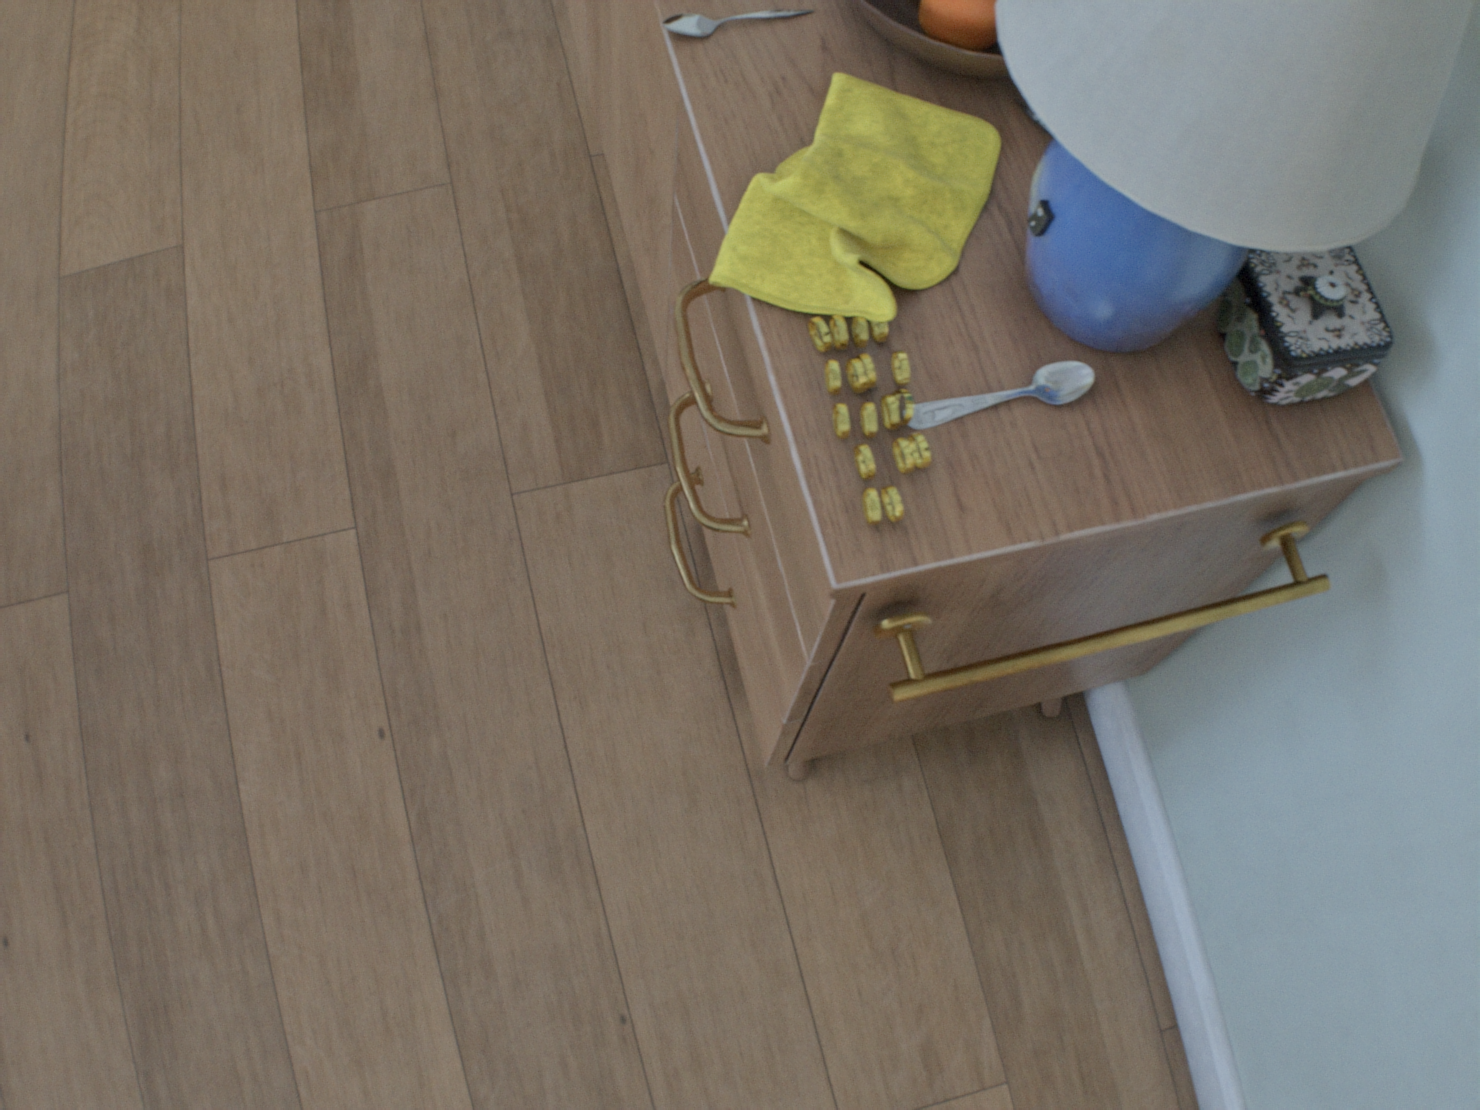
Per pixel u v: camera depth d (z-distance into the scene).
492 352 1.708
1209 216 0.621
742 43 0.956
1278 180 0.592
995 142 0.933
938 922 1.487
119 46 1.877
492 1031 1.419
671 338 1.349
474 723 1.541
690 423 1.344
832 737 1.270
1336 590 1.026
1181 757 1.383
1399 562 0.929
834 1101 1.411
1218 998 1.369
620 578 1.611
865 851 1.513
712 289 1.005
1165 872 1.437
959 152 0.927
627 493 1.650
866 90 0.937
